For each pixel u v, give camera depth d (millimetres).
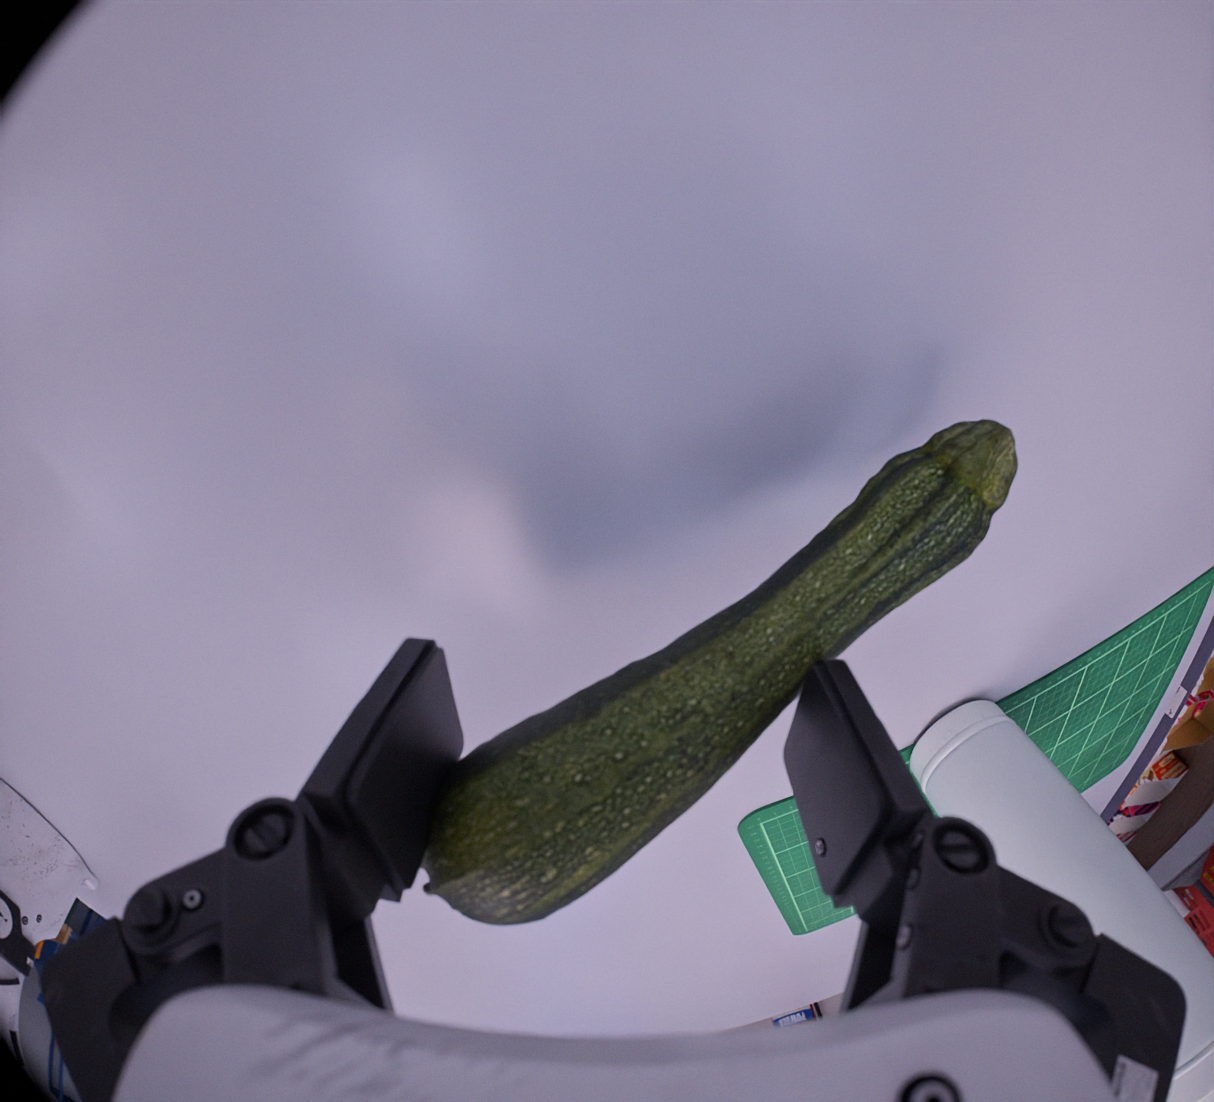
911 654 208
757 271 116
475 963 306
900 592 104
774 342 127
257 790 167
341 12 54
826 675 89
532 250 102
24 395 62
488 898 67
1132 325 146
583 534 144
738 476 146
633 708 84
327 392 105
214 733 146
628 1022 512
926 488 100
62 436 76
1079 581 217
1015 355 144
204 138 58
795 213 110
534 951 305
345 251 89
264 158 69
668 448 137
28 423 67
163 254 69
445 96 76
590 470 135
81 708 120
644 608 163
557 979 353
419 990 337
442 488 126
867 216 113
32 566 86
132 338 76
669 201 103
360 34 60
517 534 139
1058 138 104
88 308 64
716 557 159
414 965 297
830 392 138
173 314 79
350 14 55
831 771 78
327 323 96
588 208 99
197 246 73
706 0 75
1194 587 264
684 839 247
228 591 122
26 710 107
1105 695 297
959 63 89
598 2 71
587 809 74
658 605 163
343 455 114
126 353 77
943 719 234
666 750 81
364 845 53
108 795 147
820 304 124
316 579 129
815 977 556
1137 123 100
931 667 217
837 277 121
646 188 100
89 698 119
